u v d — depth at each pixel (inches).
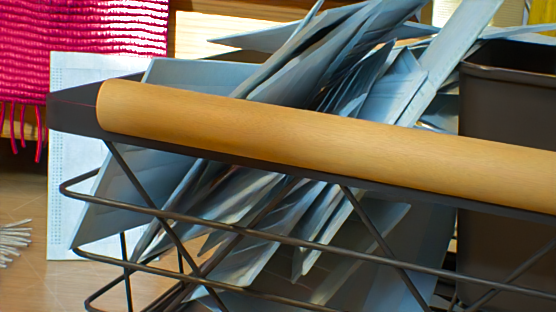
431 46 21.24
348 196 17.04
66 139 33.25
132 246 32.37
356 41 21.04
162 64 18.82
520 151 15.71
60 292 28.95
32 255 31.79
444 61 18.74
